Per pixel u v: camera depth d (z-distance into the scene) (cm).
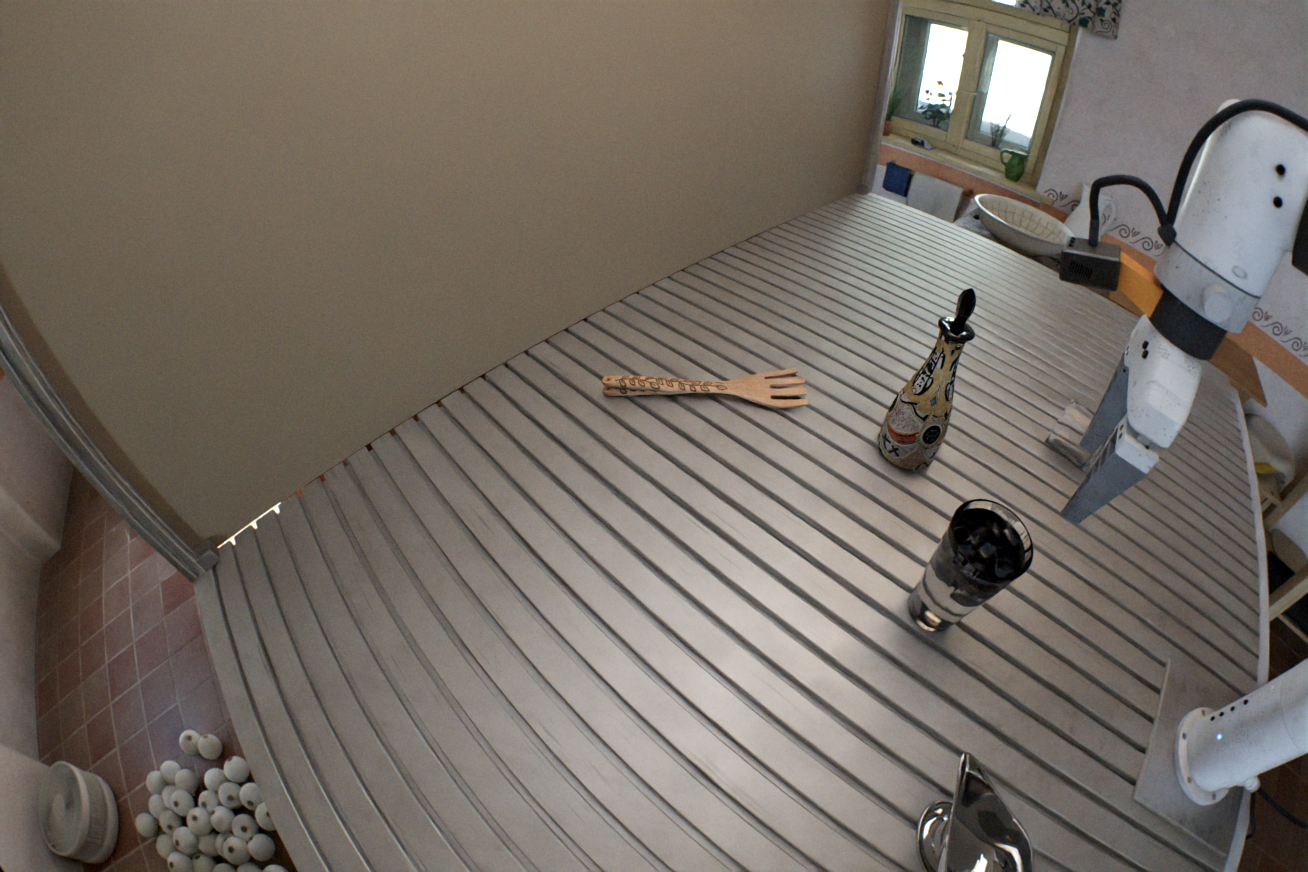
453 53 46.8
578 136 67.1
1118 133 128.4
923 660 46.1
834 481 63.3
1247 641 39.8
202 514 48.8
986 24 148.4
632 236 86.8
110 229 27.3
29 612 98.2
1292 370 106.1
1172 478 62.2
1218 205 16.3
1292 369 106.0
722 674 46.4
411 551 54.9
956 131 187.5
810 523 59.8
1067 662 44.4
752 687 45.1
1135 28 99.2
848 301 94.8
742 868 33.7
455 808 35.4
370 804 34.3
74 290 26.2
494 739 40.6
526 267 73.7
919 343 86.5
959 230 127.8
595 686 45.1
